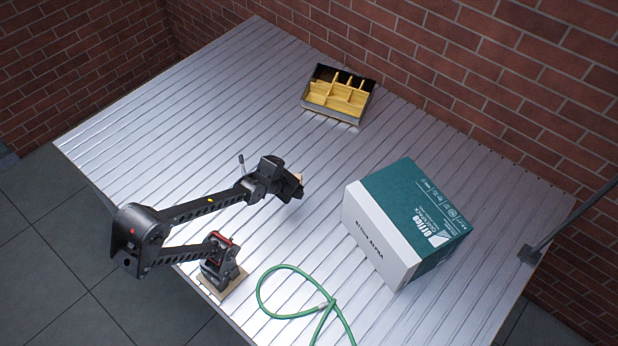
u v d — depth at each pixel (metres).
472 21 1.424
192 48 2.993
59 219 2.447
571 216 1.135
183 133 1.641
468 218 1.438
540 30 1.292
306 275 1.302
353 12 1.756
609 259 1.676
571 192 1.594
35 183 2.587
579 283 1.875
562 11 1.217
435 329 1.239
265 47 1.938
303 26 2.028
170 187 1.498
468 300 1.277
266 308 1.246
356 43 1.859
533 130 1.534
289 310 1.255
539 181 1.528
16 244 2.355
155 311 2.151
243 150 1.596
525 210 1.458
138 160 1.565
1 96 2.379
